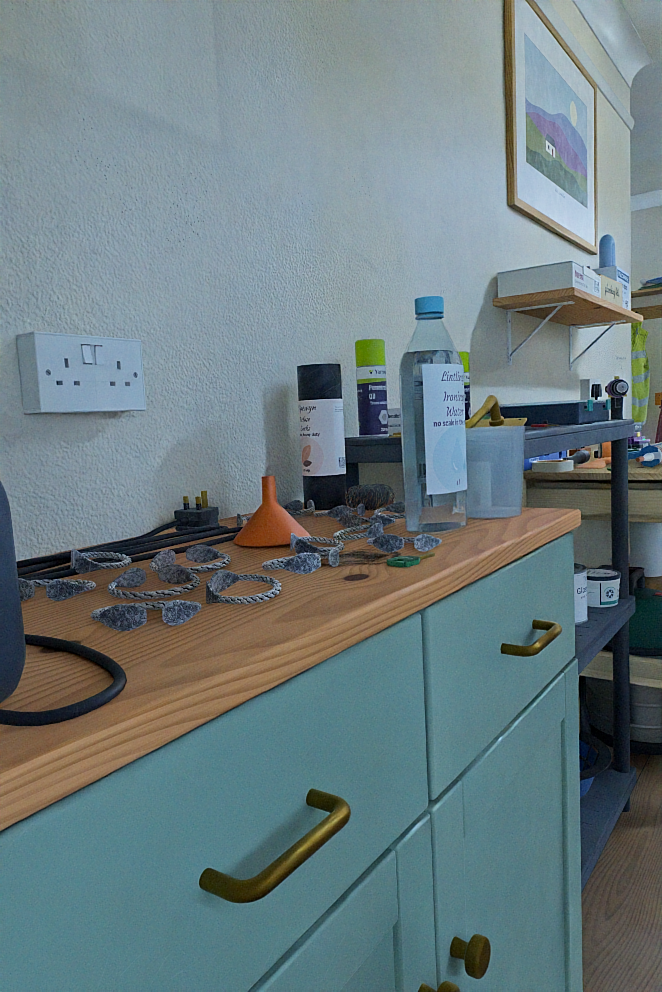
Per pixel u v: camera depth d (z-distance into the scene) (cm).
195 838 38.0
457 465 80.2
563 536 90.8
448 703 63.4
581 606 150.2
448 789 64.6
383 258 142.7
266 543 76.8
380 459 115.9
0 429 77.3
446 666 62.9
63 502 83.9
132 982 34.6
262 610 51.2
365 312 137.5
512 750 76.7
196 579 58.3
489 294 187.3
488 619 70.5
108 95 88.0
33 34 79.6
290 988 45.1
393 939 57.2
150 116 93.5
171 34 96.2
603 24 266.4
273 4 113.4
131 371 87.4
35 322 80.5
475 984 71.3
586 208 253.9
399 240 147.8
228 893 37.1
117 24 88.9
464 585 64.4
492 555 69.5
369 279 138.5
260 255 112.0
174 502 98.1
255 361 111.4
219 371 104.9
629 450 221.3
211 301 103.3
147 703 34.9
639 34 281.8
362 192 135.9
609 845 160.9
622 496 165.7
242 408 109.2
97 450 87.6
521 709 78.8
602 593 161.2
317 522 94.0
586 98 250.5
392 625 55.6
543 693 85.4
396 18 145.1
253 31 109.7
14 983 29.5
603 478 176.7
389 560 63.7
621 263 304.1
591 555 273.6
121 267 90.1
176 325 97.8
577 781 97.4
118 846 33.8
